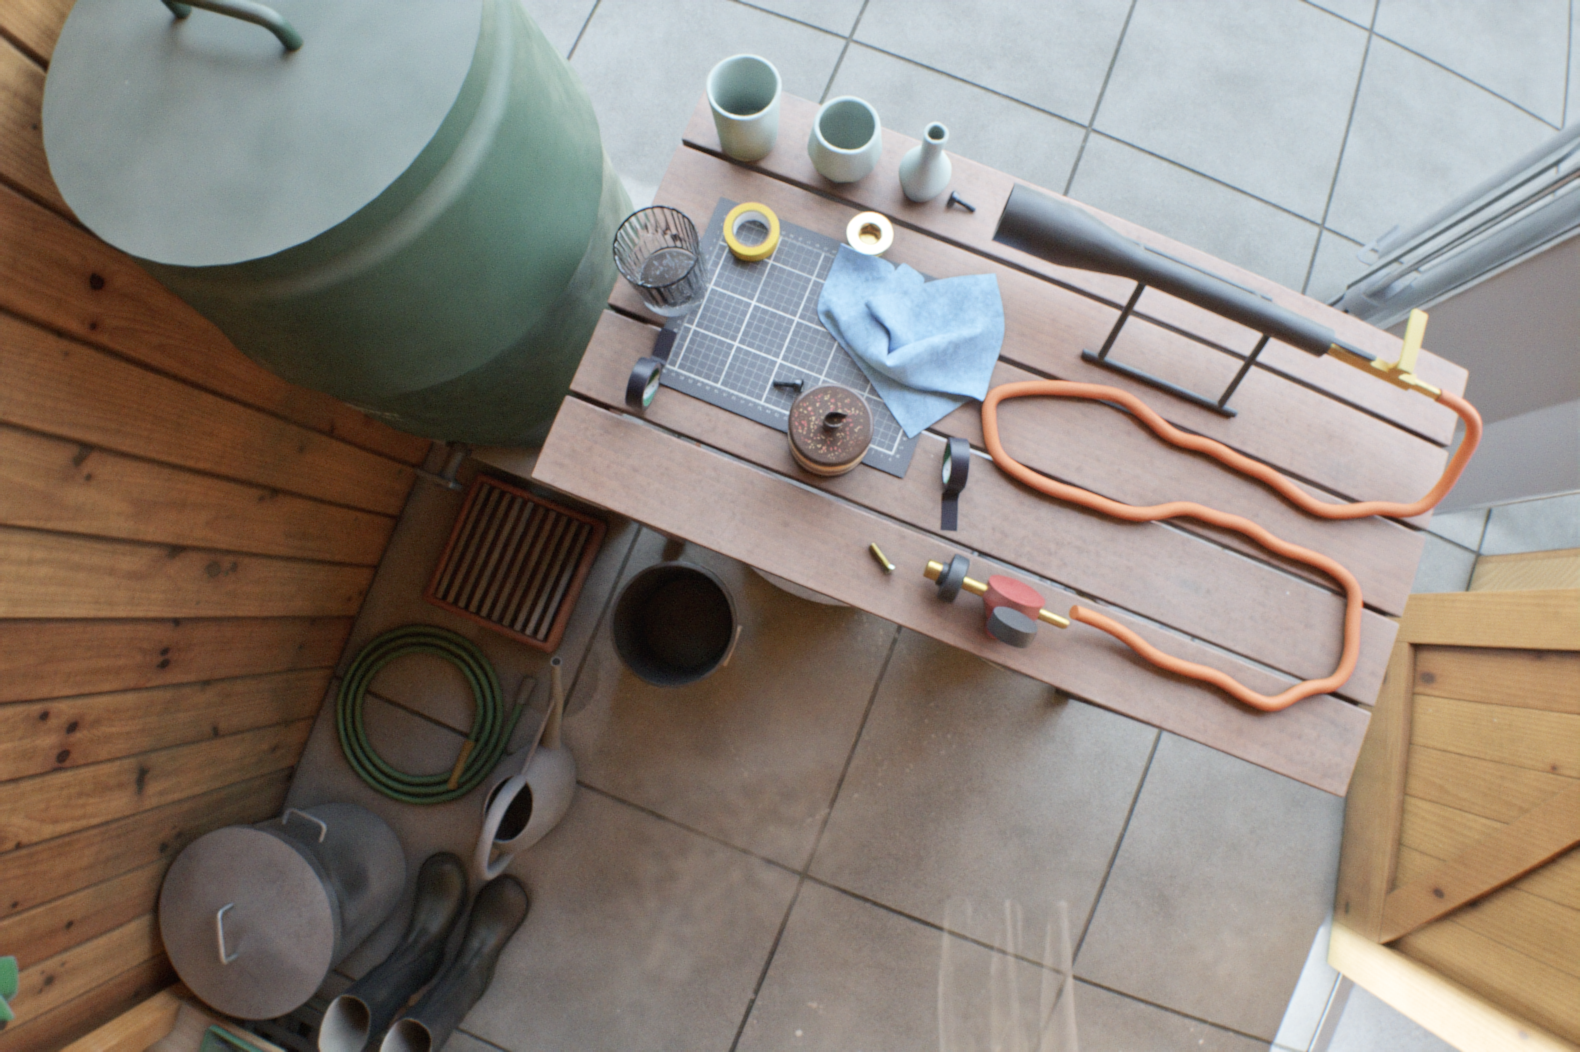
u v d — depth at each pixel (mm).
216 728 1447
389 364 851
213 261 637
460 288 796
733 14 1974
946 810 1783
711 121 950
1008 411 915
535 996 1739
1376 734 1707
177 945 1386
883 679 1811
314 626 1666
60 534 975
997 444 897
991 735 1799
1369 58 1974
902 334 888
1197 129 1947
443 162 679
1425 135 1952
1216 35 1975
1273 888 1764
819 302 922
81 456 962
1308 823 1778
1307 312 928
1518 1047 1168
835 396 837
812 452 831
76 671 1068
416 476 1855
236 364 1179
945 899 1763
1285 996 1738
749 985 1743
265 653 1526
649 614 1821
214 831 1418
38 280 815
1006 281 930
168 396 1072
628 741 1797
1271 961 1747
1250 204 1927
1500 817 1354
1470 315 1354
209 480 1214
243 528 1335
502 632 1772
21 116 717
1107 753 1795
